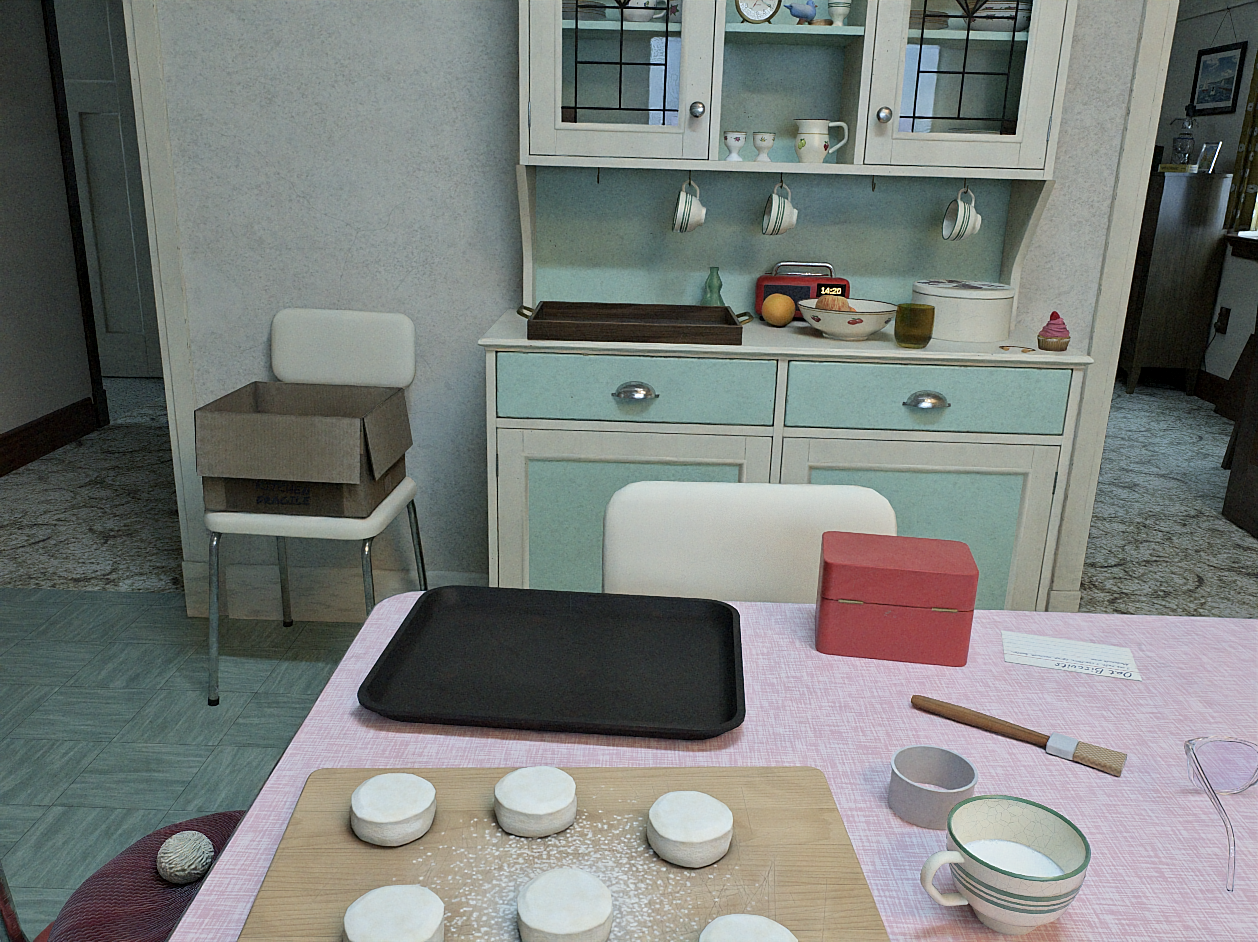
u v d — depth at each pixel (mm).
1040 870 688
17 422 4051
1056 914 650
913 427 2171
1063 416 2157
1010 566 2266
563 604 1121
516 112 2428
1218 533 3691
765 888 683
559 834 731
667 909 661
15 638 2664
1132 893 715
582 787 786
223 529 2247
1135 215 2456
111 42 5123
